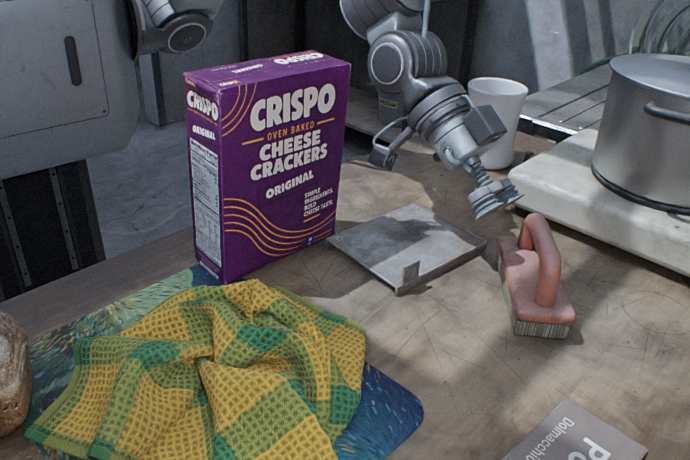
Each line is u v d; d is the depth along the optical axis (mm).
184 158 2968
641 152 643
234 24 3438
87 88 806
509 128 852
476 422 461
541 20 2613
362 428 449
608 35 2429
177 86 3320
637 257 683
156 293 584
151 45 860
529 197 728
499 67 2846
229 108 503
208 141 529
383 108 2975
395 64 598
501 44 2794
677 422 465
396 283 600
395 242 669
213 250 592
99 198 2567
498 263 646
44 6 726
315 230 663
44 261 1074
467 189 821
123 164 2880
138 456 403
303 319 484
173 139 3179
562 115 1130
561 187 701
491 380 501
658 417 470
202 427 438
